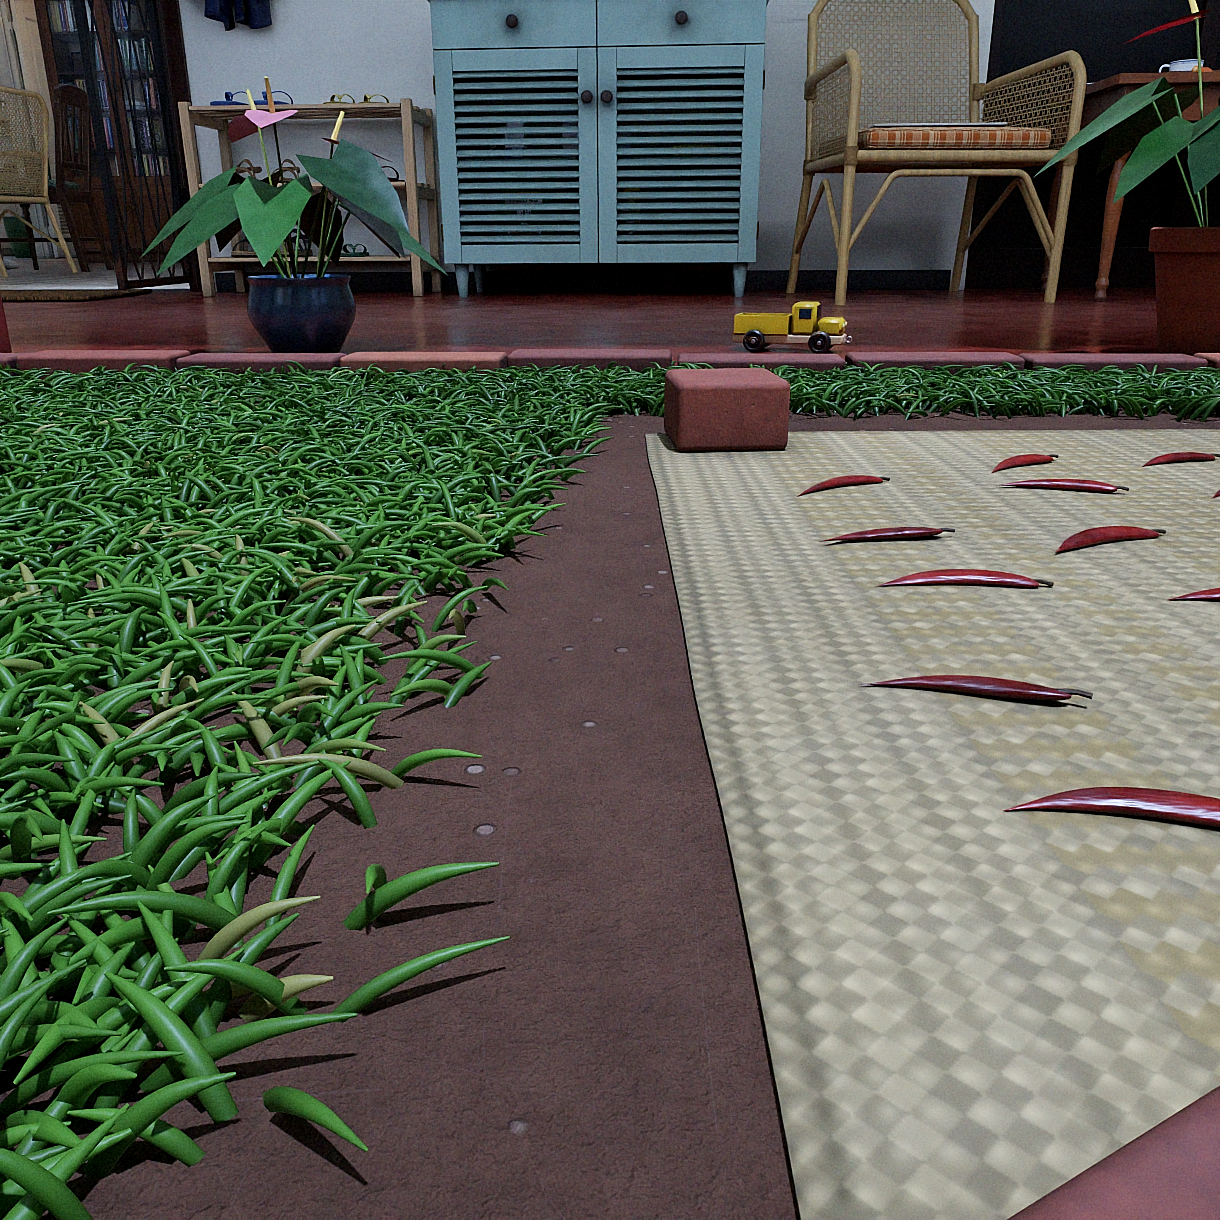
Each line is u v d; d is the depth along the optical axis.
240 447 0.882
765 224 3.449
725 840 0.337
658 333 2.035
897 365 1.332
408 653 0.441
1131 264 3.485
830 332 1.667
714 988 0.271
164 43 3.391
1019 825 0.338
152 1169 0.219
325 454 0.817
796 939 0.284
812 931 0.288
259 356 1.411
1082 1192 0.139
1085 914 0.294
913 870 0.315
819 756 0.384
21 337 2.039
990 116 3.095
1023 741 0.394
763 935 0.286
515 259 3.150
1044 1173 0.213
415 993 0.270
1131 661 0.466
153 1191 0.214
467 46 2.963
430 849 0.333
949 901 0.300
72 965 0.244
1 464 0.784
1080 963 0.274
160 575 0.553
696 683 0.446
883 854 0.323
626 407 1.122
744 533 0.668
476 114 3.382
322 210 1.746
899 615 0.524
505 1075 0.243
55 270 6.083
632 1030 0.257
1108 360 1.314
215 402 1.085
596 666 0.473
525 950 0.286
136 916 0.301
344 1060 0.248
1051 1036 0.249
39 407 1.066
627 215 3.094
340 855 0.330
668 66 2.944
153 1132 0.219
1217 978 0.269
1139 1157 0.145
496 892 0.311
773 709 0.422
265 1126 0.230
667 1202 0.211
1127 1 3.254
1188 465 0.852
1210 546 0.635
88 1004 0.246
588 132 3.016
